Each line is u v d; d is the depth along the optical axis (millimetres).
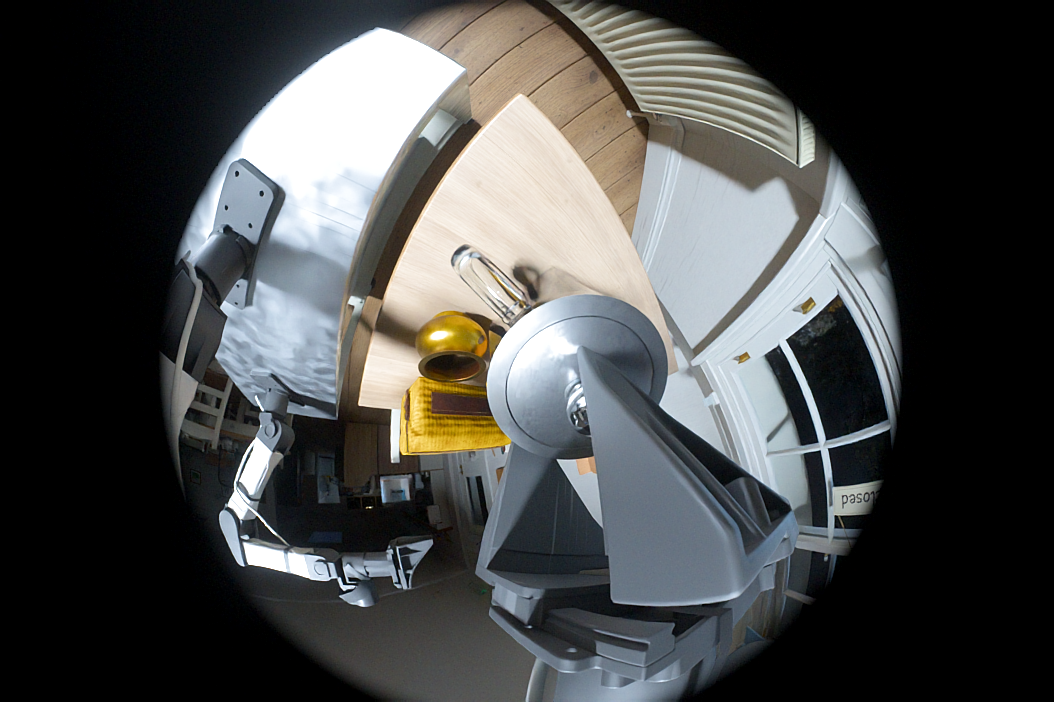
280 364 219
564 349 77
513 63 209
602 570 1213
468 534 2531
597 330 74
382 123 60
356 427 2674
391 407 506
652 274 934
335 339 230
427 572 2181
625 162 581
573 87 302
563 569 68
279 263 104
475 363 282
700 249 563
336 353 256
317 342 219
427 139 307
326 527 3535
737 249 405
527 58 194
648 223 770
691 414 1147
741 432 549
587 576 58
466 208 144
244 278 79
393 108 54
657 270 880
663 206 633
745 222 331
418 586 1696
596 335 75
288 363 226
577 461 949
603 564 75
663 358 79
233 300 82
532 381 82
